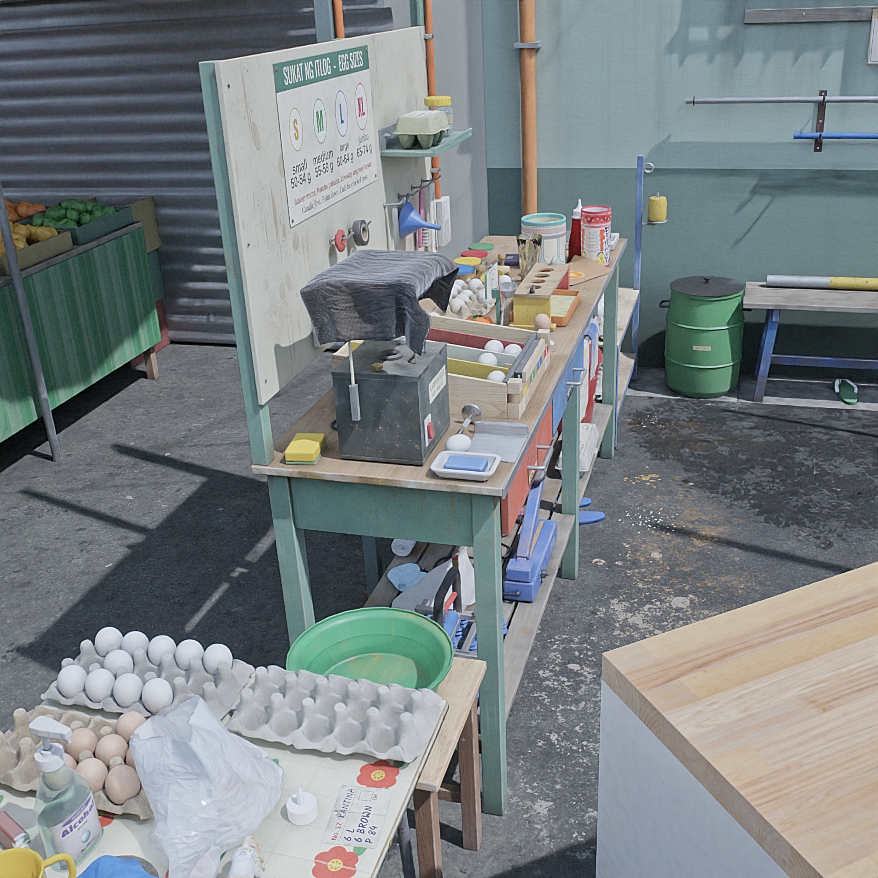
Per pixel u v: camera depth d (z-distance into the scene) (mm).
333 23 2260
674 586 2950
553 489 3072
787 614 1227
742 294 4331
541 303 2568
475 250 3156
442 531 1914
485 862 2058
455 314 2664
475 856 2073
